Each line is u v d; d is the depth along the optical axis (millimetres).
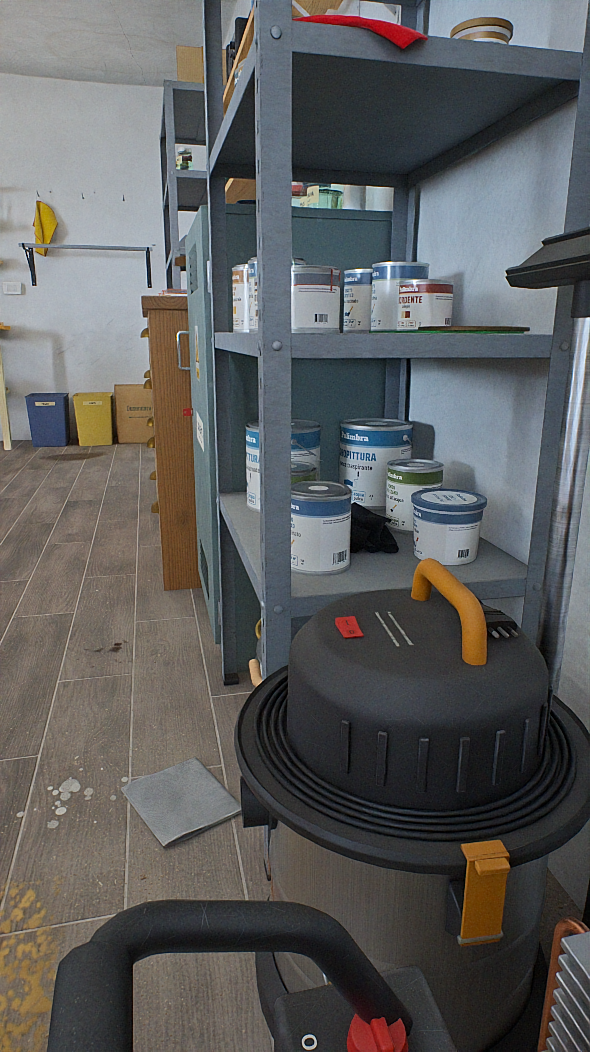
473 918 523
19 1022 786
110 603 2001
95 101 4528
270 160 722
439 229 1264
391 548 1069
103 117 4564
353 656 602
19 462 4149
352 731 573
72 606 1978
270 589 861
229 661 1561
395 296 1122
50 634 1794
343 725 571
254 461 1263
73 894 965
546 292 941
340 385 1462
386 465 1287
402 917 580
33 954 871
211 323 1375
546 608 761
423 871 520
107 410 4719
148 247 4567
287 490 830
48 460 4217
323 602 886
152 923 273
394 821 551
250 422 1300
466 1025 617
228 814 1118
